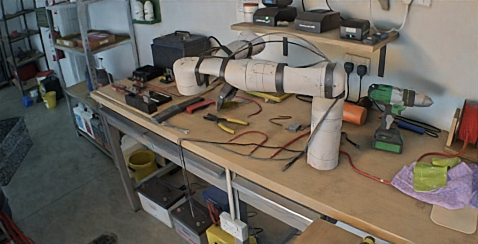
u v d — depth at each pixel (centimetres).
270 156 106.0
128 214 210.7
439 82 110.3
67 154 281.2
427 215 78.0
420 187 85.9
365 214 81.1
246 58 120.9
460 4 92.3
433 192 82.2
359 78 133.5
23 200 220.4
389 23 114.1
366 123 123.5
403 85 121.3
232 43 109.9
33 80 470.0
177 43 170.0
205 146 114.4
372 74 128.6
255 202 111.9
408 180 88.8
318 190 91.1
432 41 105.6
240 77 90.1
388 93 96.5
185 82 95.6
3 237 182.3
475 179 82.4
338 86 83.4
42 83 385.6
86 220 204.3
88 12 277.8
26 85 450.7
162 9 200.3
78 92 270.1
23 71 464.8
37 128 334.3
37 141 306.4
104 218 206.7
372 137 114.3
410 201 83.6
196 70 92.5
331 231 77.0
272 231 195.0
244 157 107.5
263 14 122.1
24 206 214.0
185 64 94.0
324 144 94.6
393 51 118.1
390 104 99.0
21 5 464.6
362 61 127.9
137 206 212.7
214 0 167.9
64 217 205.9
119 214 210.6
